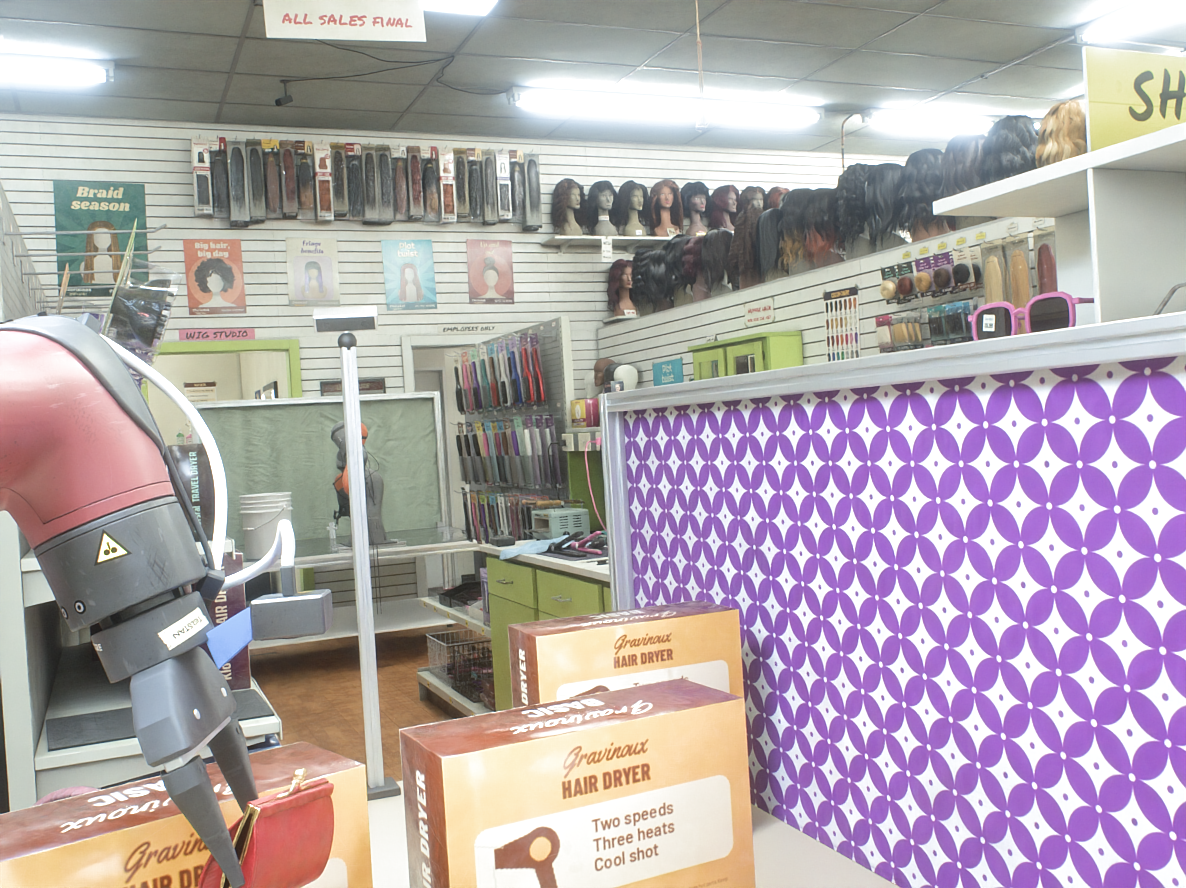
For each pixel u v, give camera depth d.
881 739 1.210
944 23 6.669
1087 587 0.932
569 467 4.820
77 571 0.620
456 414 10.322
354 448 1.617
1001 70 7.665
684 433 1.598
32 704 1.913
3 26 5.839
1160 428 0.856
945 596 1.099
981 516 1.045
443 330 8.361
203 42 6.223
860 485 1.216
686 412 1.588
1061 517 0.954
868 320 5.709
